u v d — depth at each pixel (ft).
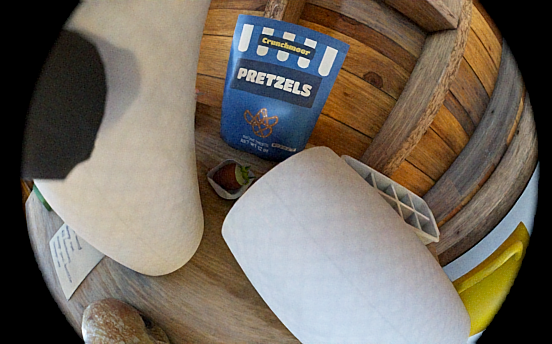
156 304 0.249
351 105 1.366
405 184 1.667
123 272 0.259
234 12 1.020
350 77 1.206
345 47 0.525
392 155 1.062
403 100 1.048
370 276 0.166
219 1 0.935
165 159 0.183
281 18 0.704
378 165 1.231
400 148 0.996
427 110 0.746
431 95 0.676
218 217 0.556
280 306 0.207
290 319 0.194
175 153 0.205
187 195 0.290
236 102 0.710
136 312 0.169
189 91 0.194
